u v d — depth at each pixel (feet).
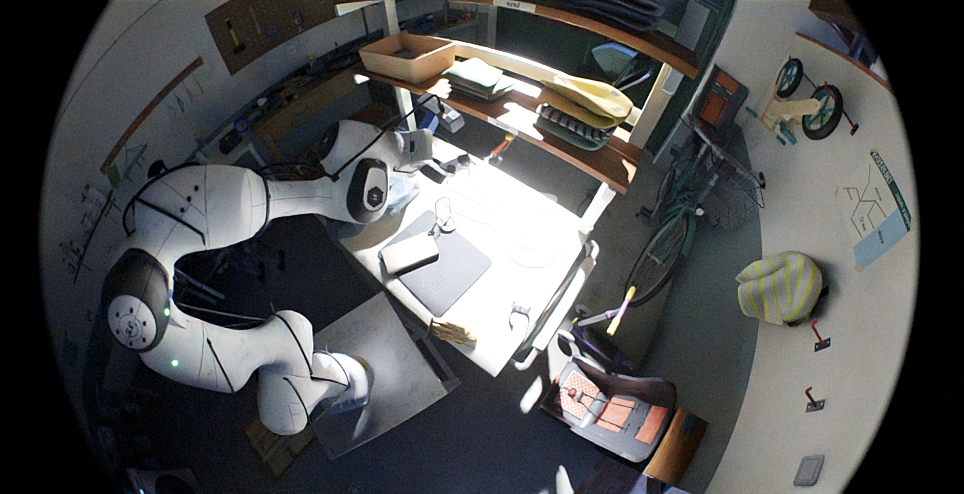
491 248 2.897
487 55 2.103
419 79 2.100
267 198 0.904
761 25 2.083
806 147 1.701
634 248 6.076
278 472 3.103
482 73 1.922
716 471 1.223
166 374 0.464
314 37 4.972
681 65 0.775
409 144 1.453
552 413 3.799
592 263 2.937
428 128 1.543
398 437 3.995
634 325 5.107
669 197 5.729
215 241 0.679
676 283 5.291
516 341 2.407
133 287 0.299
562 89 1.503
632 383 3.444
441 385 2.210
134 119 1.675
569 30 6.540
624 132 1.854
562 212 3.154
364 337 2.403
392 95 8.733
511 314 2.539
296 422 1.053
